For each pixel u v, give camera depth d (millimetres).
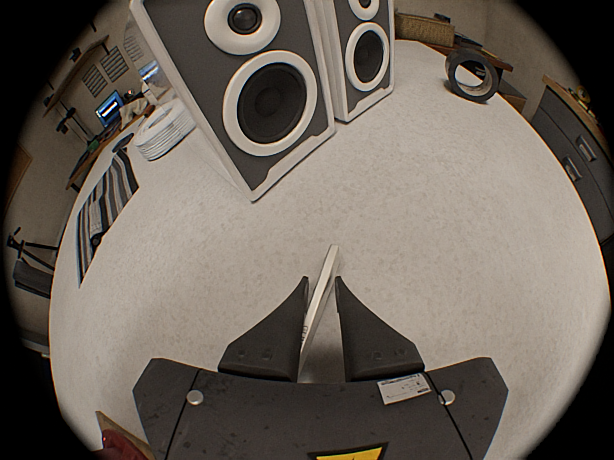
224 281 194
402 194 201
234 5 74
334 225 200
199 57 92
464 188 191
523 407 72
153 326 183
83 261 266
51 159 668
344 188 216
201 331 175
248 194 208
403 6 664
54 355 173
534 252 141
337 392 52
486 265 153
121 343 177
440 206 188
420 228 183
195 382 51
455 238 171
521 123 226
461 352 127
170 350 169
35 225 543
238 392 51
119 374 156
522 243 150
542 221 150
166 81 93
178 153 319
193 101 110
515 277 139
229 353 70
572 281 105
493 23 487
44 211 650
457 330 137
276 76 152
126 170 359
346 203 208
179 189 270
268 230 210
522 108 709
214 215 232
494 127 227
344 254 186
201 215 237
